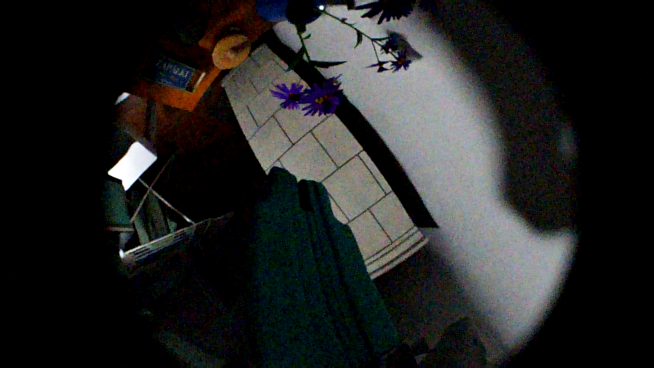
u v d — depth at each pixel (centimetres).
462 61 9.8
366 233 75.3
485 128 14.5
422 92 24.7
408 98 31.4
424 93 24.3
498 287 21.9
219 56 11.5
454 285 101.0
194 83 14.6
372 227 74.8
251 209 267.2
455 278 86.4
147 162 15.8
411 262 223.9
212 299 200.0
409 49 16.6
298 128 71.9
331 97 14.5
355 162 71.9
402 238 73.6
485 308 34.1
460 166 28.9
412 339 85.7
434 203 63.3
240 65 67.3
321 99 13.7
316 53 52.7
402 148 61.3
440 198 53.1
